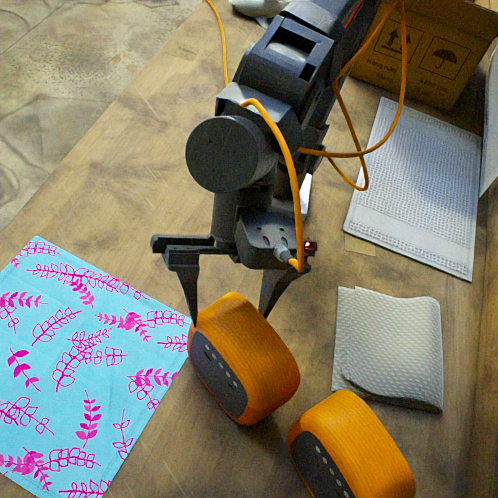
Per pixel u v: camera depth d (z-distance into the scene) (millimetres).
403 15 580
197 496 534
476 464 586
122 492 522
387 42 954
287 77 435
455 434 626
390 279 750
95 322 627
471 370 685
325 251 758
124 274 675
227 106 432
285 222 443
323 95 637
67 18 2346
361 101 992
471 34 891
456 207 862
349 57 610
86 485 519
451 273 774
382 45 962
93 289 652
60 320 619
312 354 657
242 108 429
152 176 782
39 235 685
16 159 1801
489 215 860
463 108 1048
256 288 699
